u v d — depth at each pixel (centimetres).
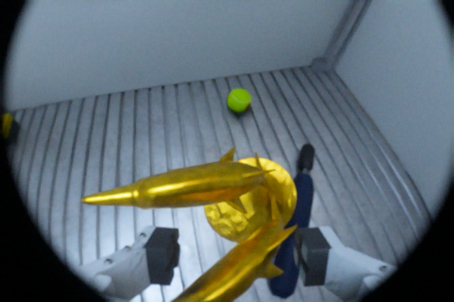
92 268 5.4
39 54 41.5
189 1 43.3
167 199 7.0
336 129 54.9
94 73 50.5
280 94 61.6
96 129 49.8
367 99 58.3
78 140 47.4
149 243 7.2
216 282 6.2
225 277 6.3
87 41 43.4
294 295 31.7
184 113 54.8
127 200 7.1
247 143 51.8
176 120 53.3
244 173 8.7
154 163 45.7
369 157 50.1
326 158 49.3
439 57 36.2
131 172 43.9
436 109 38.7
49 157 43.8
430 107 40.1
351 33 58.1
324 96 62.4
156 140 49.3
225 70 62.4
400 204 43.0
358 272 5.7
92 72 50.1
